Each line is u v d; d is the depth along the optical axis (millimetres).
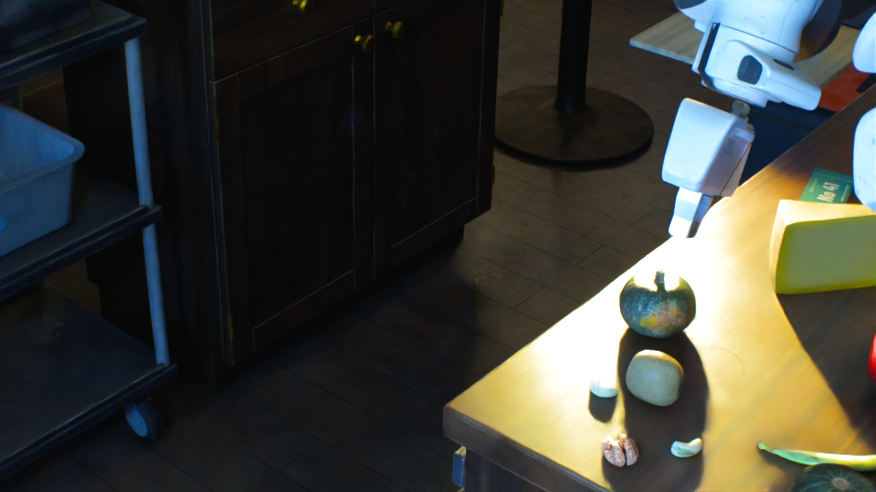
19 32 1981
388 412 2619
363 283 2801
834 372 1215
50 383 2383
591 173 3467
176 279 2567
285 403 2632
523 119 3643
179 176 2425
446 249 3134
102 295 2803
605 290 1323
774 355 1236
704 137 1145
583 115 3626
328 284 2710
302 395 2656
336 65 2498
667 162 1154
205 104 2291
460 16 2746
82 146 2175
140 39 2341
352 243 2732
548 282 3027
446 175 2911
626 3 4499
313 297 2685
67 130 3604
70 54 2002
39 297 2615
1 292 2057
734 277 1349
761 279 1347
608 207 3320
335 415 2606
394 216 2814
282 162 2476
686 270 1358
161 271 2592
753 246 1401
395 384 2695
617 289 1325
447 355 2783
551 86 3857
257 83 2339
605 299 1309
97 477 2425
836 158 1578
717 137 1142
